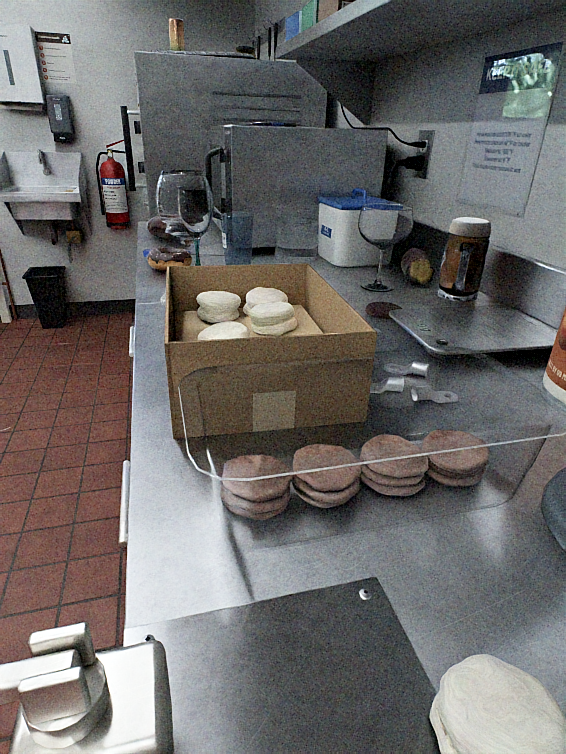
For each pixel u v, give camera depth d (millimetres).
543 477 483
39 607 1334
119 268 3302
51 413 2225
